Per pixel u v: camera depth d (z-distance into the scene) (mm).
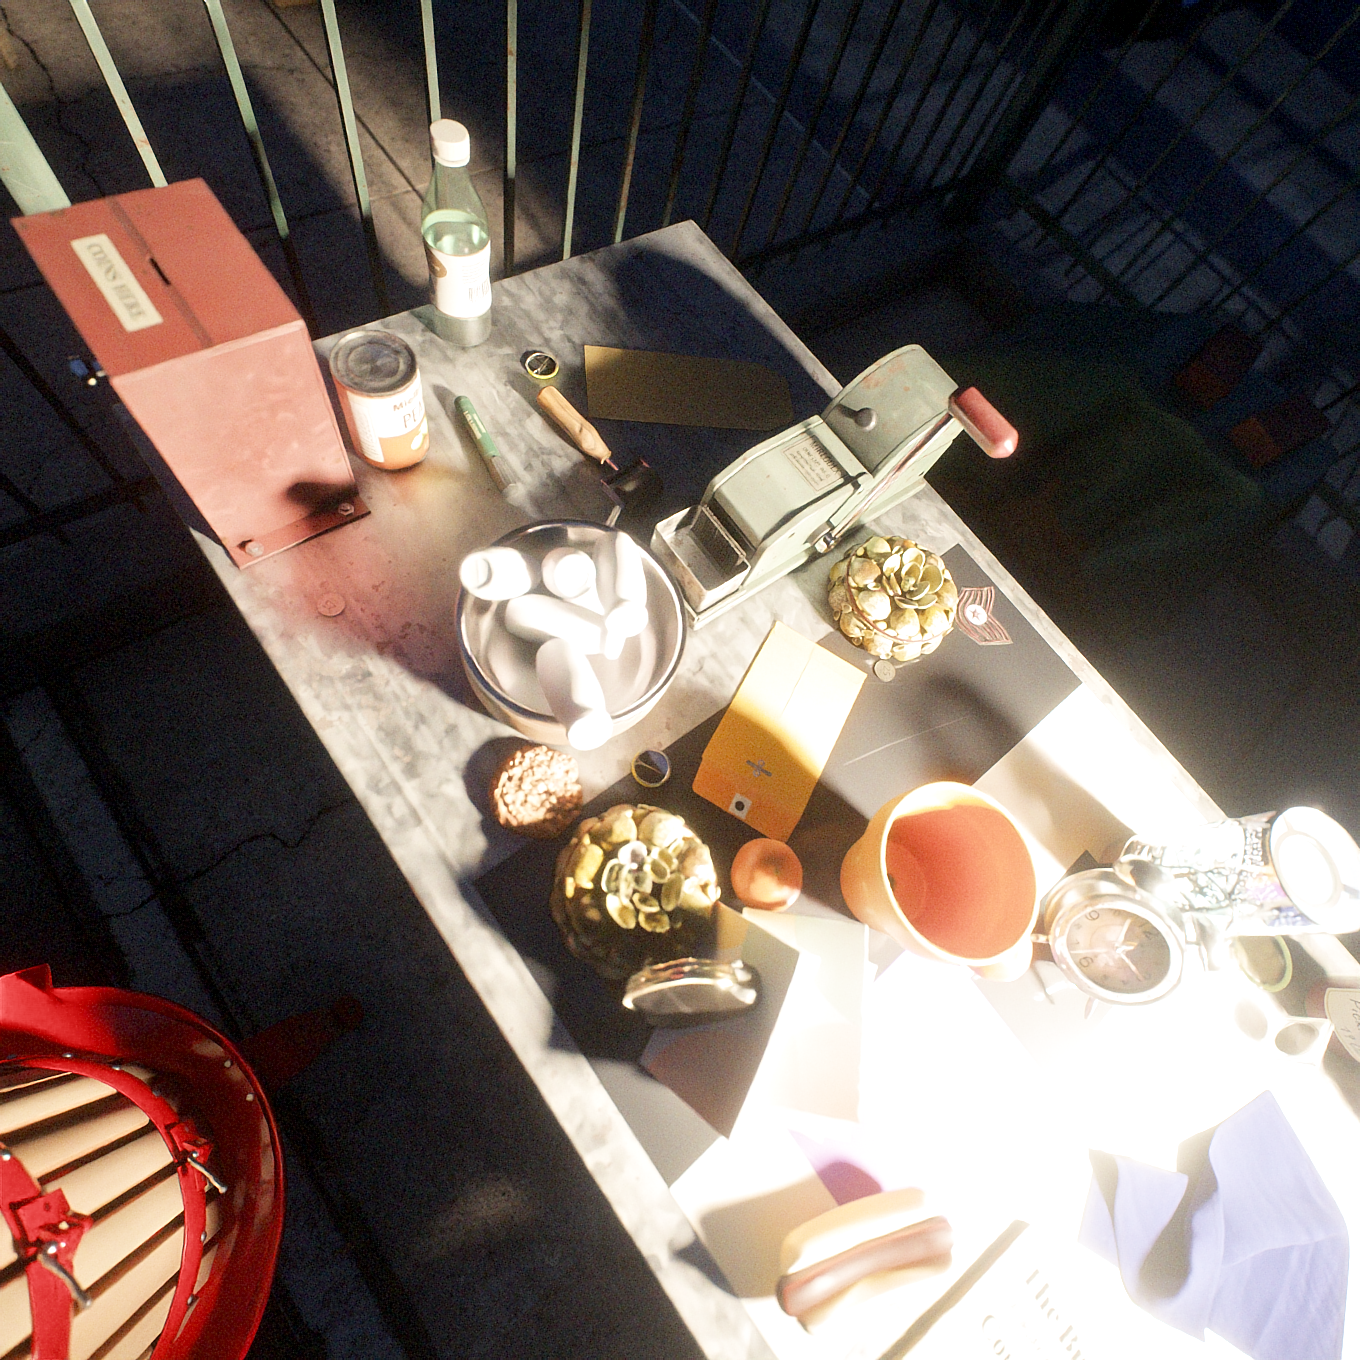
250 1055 892
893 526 846
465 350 806
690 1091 525
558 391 813
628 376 842
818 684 739
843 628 759
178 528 1317
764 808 675
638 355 858
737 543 710
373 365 639
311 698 624
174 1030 880
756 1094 502
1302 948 748
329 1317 1049
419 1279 1088
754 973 529
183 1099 839
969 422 594
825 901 654
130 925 1178
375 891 1277
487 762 636
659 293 908
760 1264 537
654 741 678
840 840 680
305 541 677
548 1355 1087
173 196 527
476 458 754
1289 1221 622
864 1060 609
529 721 581
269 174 924
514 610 614
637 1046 575
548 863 614
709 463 821
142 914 1187
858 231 1943
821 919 569
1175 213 1851
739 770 684
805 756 704
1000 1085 626
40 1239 523
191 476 561
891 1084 607
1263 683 1949
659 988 517
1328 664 2003
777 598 771
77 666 1315
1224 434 1435
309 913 1241
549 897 603
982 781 739
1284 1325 602
